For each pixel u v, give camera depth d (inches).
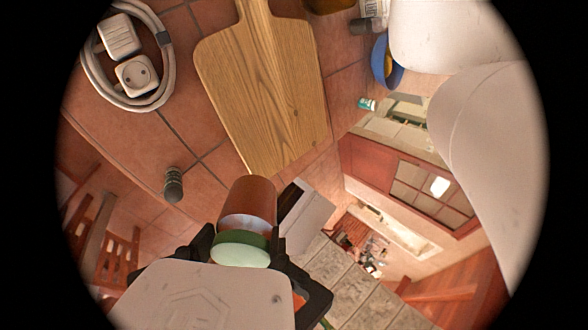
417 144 77.17
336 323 29.40
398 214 90.20
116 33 3.16
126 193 31.45
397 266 148.72
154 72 4.92
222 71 7.10
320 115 13.47
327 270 39.66
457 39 3.35
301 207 31.47
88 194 23.35
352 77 15.17
